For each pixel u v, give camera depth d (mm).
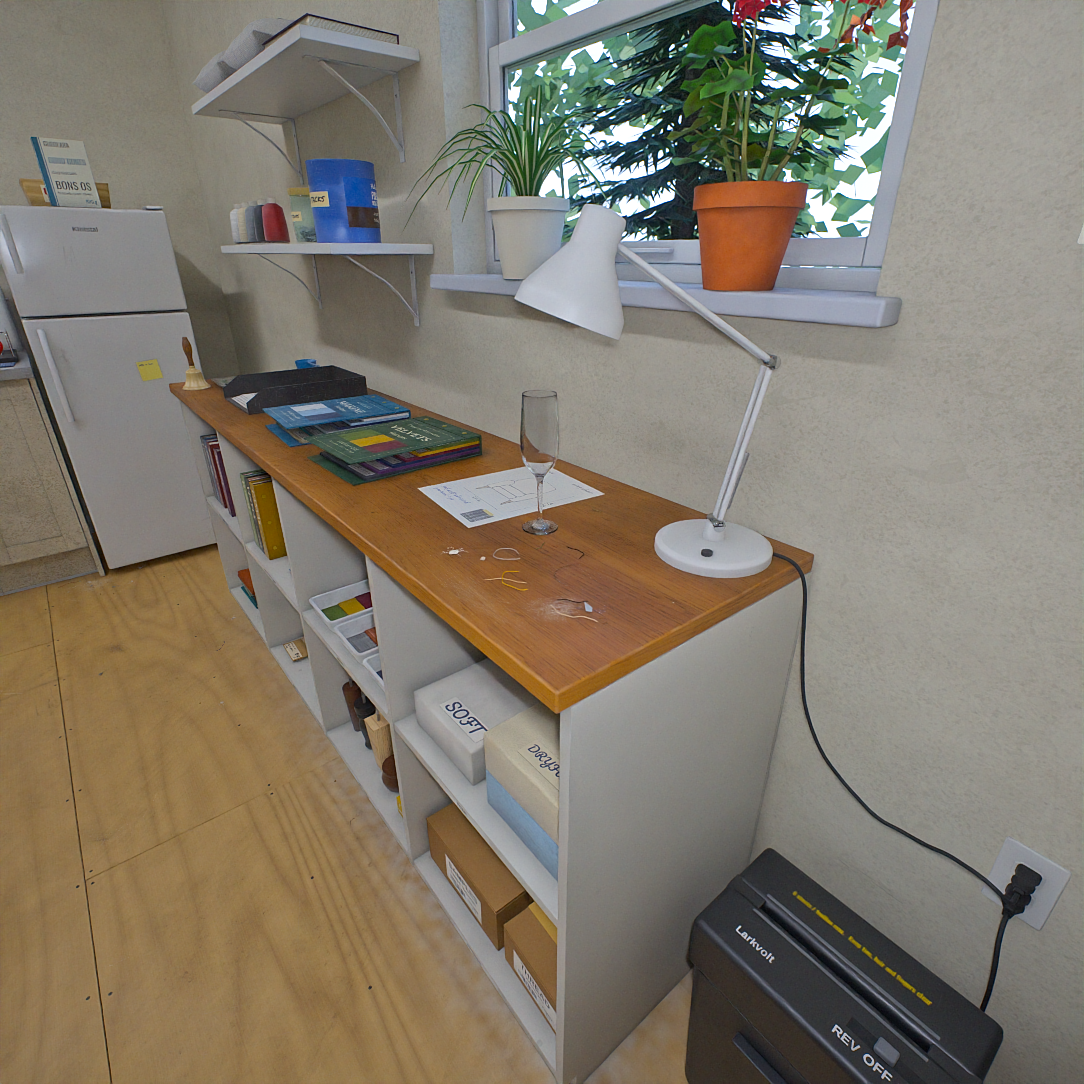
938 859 890
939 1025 760
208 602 2494
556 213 1146
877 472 807
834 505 867
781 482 922
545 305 671
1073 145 581
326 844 1477
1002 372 673
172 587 2605
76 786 1636
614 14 1035
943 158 662
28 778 1660
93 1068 1071
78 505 2549
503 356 1387
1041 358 643
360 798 1601
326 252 1357
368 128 1574
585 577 831
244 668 2099
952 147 653
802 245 896
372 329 1878
